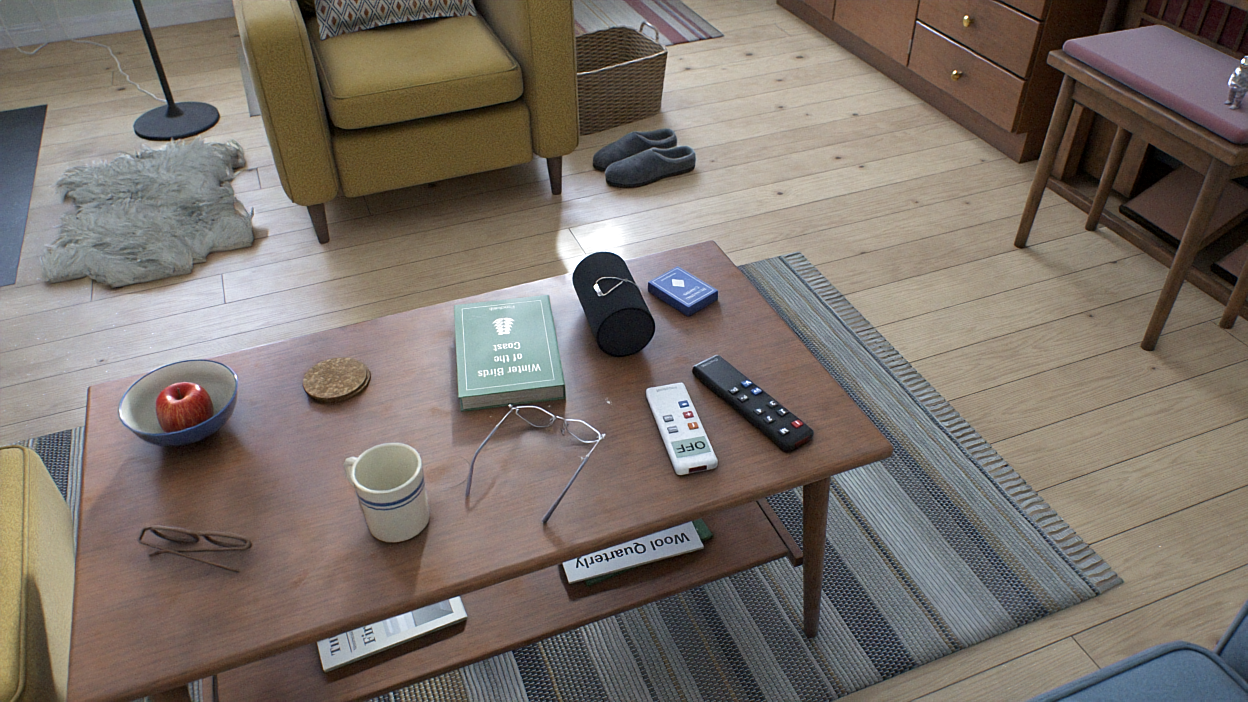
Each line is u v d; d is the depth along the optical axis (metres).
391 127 2.324
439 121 2.349
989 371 2.034
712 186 2.667
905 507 1.735
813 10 3.547
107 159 2.850
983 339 2.119
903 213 2.539
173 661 1.010
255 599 1.070
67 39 3.604
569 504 1.172
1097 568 1.623
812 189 2.645
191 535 1.108
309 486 1.202
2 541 1.257
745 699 1.445
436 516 1.161
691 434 1.240
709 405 1.308
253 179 2.740
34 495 1.348
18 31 3.533
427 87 2.247
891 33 3.047
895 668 1.481
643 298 1.503
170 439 1.206
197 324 2.208
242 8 2.156
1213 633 1.528
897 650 1.506
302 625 1.043
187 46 3.536
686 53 3.409
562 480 1.204
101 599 1.074
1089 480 1.787
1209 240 2.280
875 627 1.539
